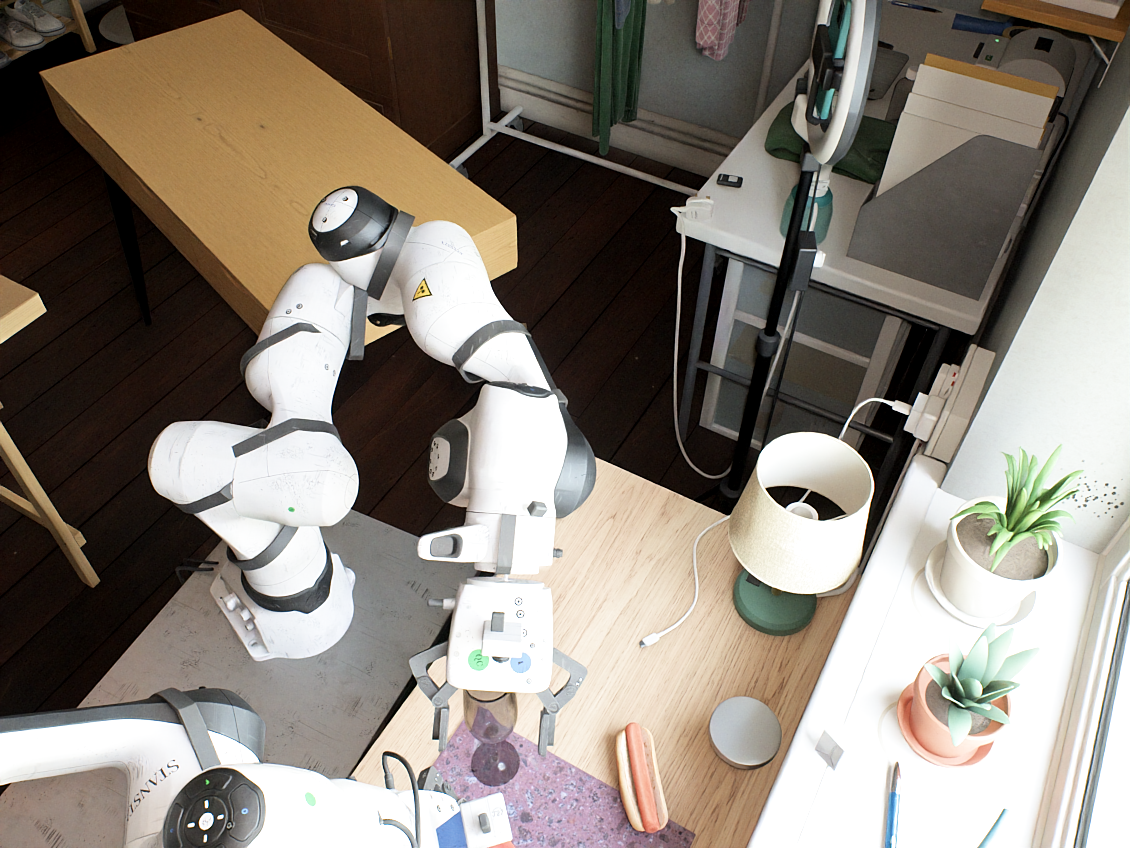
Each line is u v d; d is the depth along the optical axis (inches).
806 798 37.62
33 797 48.88
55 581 85.28
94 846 47.36
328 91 84.59
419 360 104.83
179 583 85.41
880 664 41.55
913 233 67.85
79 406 99.26
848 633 42.53
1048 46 82.79
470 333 44.15
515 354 44.42
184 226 71.99
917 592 44.03
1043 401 41.89
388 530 60.35
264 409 99.55
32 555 87.03
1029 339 40.27
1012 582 39.65
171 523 89.74
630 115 117.95
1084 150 50.53
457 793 44.47
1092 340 38.87
